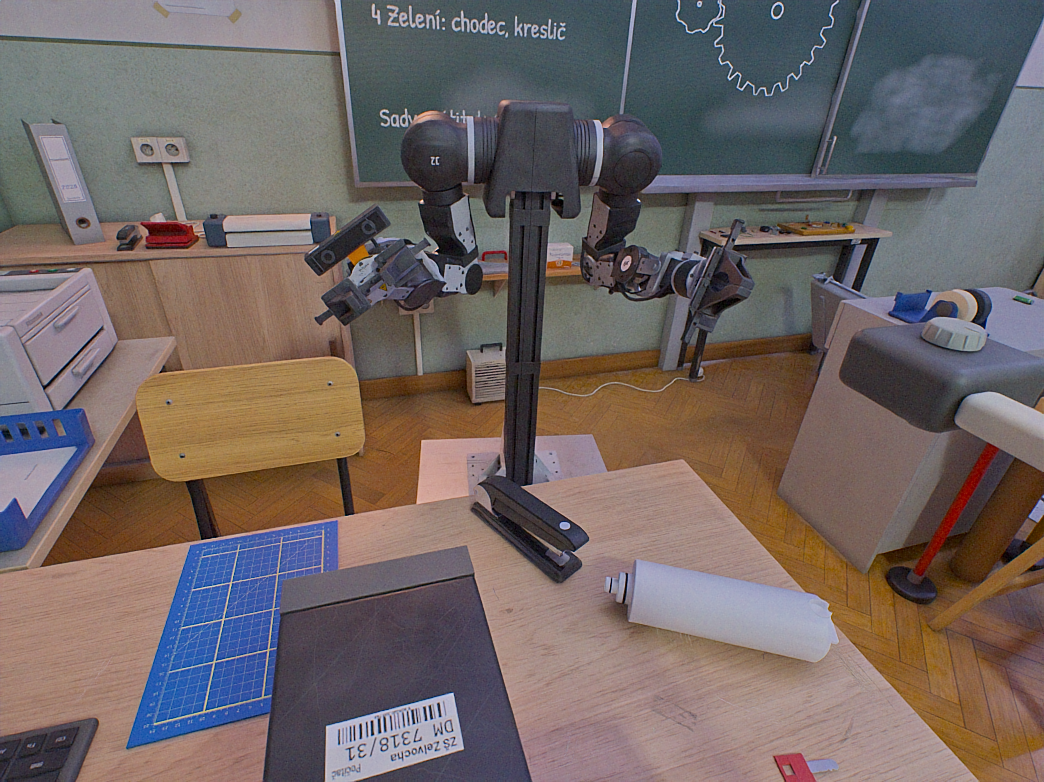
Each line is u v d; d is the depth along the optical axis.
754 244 2.358
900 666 1.347
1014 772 1.141
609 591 0.577
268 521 1.723
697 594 0.541
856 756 0.469
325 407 0.969
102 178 1.750
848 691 0.520
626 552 0.669
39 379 0.897
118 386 1.046
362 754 0.197
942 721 1.230
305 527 0.685
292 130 1.834
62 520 0.742
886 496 1.502
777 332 2.931
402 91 1.710
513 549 0.667
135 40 1.608
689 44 1.968
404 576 0.269
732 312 2.773
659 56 1.958
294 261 1.635
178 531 1.673
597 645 0.555
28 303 0.989
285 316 1.708
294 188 1.922
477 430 2.218
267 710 0.485
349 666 0.227
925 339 0.280
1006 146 2.748
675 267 0.804
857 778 0.453
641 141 0.797
